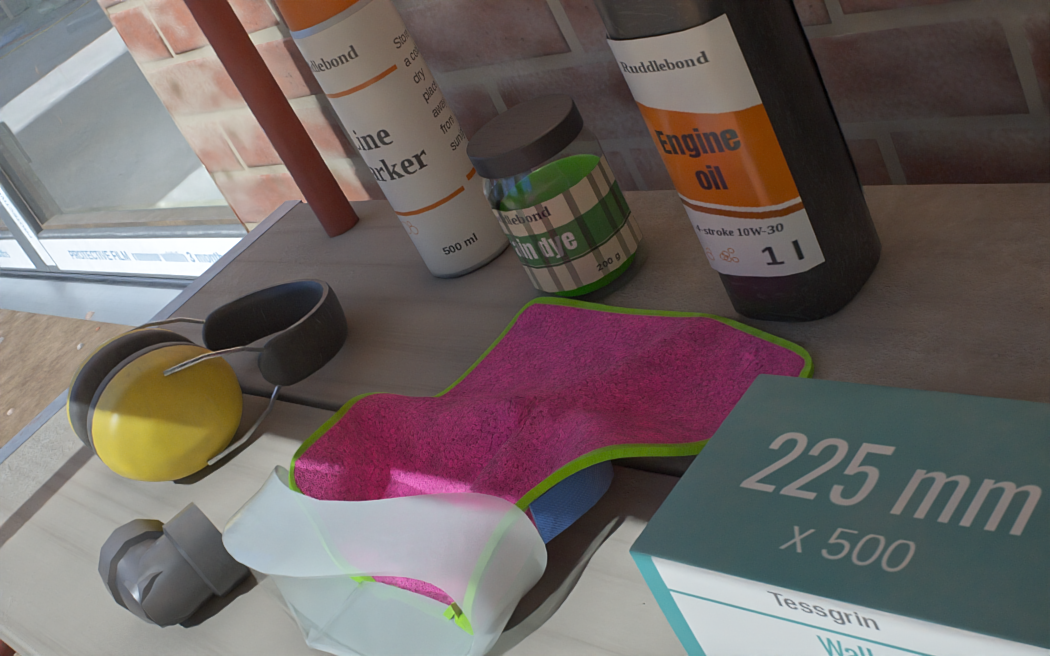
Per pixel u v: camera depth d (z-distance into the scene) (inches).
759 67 20.03
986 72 26.68
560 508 19.45
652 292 26.30
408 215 30.56
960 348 20.10
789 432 15.84
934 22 26.72
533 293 28.77
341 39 27.85
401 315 31.11
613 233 26.43
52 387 69.11
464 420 23.65
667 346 23.27
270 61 45.10
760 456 15.72
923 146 29.17
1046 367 18.72
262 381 31.78
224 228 64.10
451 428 23.62
